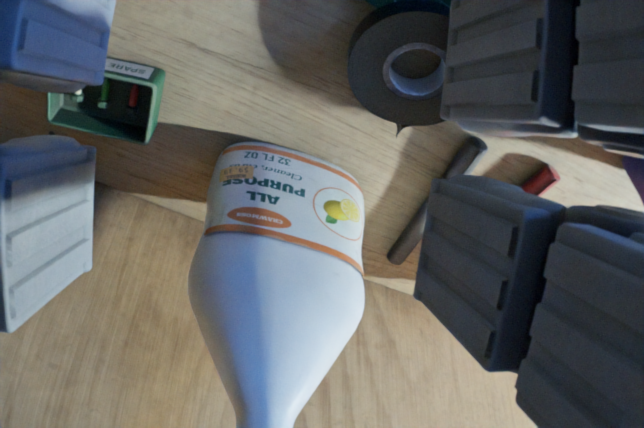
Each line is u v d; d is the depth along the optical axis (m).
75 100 0.303
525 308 0.050
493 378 0.439
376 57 0.271
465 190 0.063
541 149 0.336
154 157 0.352
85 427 0.250
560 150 0.335
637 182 0.318
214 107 0.322
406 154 0.345
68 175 0.058
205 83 0.309
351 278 0.287
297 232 0.290
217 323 0.247
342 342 0.266
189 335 0.328
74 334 0.286
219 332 0.245
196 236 0.388
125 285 0.328
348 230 0.313
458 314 0.060
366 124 0.329
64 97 0.311
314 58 0.296
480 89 0.058
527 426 0.417
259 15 0.276
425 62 0.294
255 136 0.338
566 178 0.353
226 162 0.322
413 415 0.370
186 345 0.322
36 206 0.051
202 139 0.341
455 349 0.442
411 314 0.445
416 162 0.350
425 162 0.349
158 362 0.303
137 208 0.377
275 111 0.324
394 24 0.255
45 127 0.332
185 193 0.376
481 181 0.065
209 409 0.299
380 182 0.364
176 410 0.287
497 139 0.332
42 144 0.056
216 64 0.299
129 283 0.331
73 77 0.057
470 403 0.405
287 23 0.279
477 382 0.426
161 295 0.338
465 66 0.065
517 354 0.051
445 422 0.379
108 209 0.362
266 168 0.317
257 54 0.294
